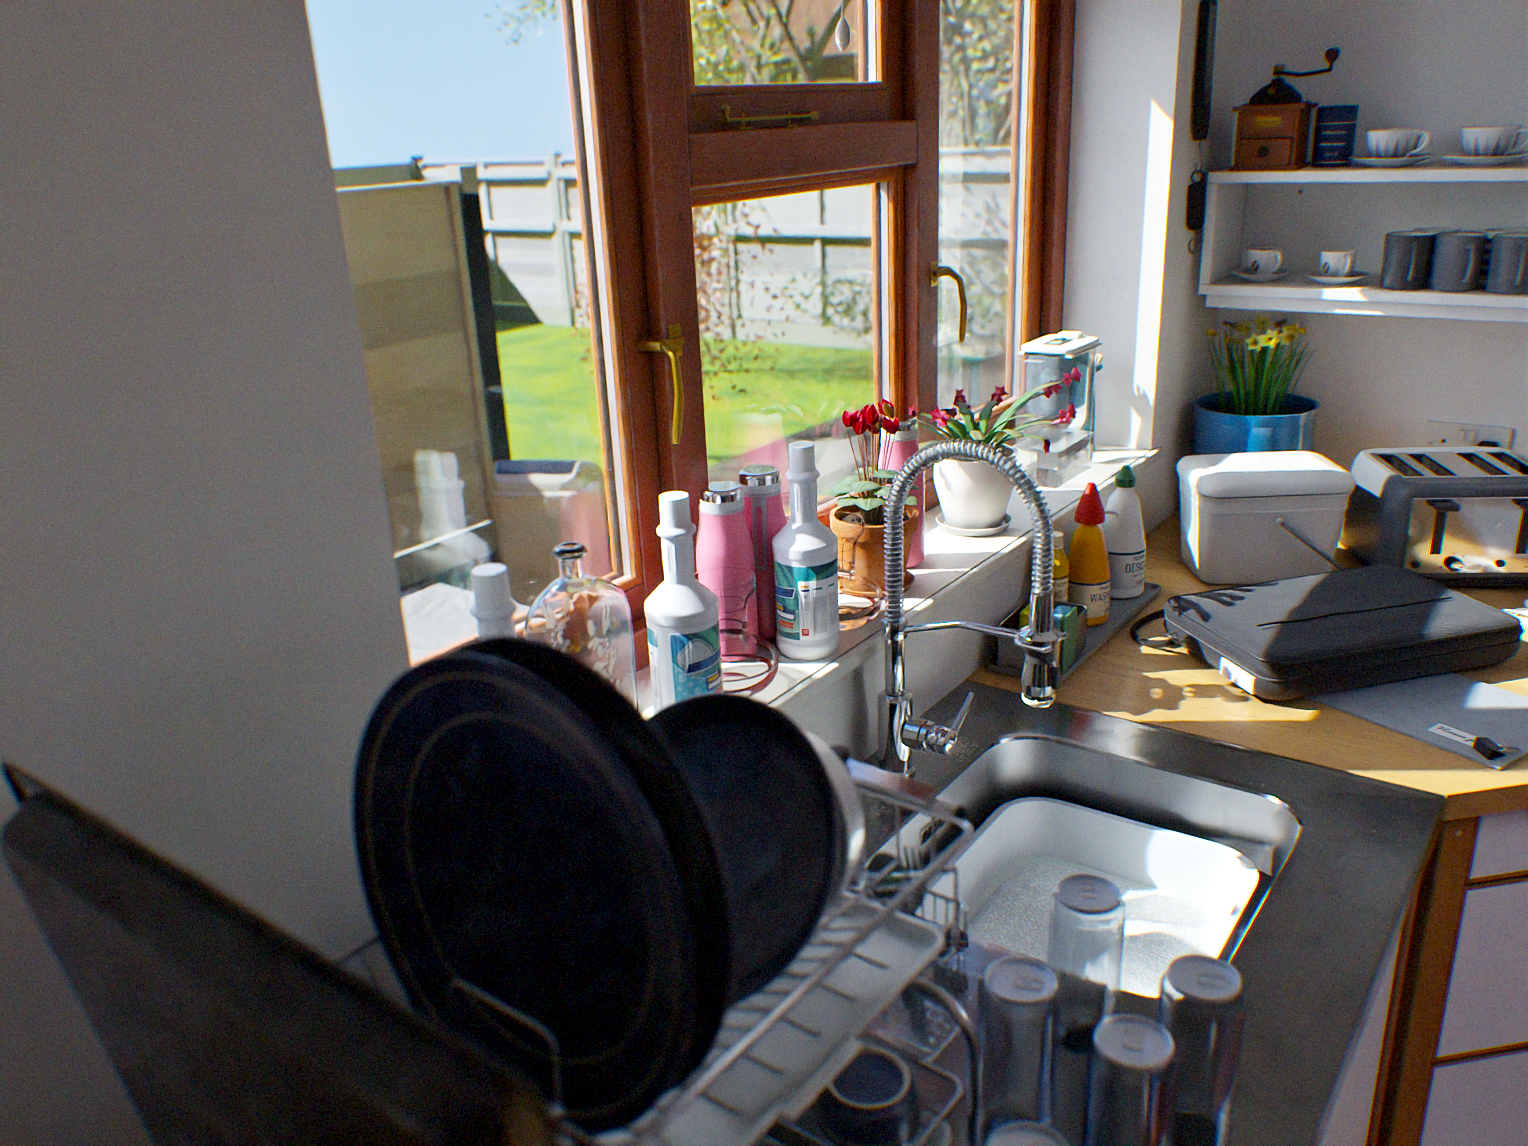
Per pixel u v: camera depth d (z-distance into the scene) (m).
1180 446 2.548
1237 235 2.480
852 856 0.843
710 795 0.884
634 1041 0.665
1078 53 2.249
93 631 0.789
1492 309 2.137
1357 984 1.202
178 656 0.839
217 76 0.792
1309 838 1.441
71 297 0.743
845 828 0.834
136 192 0.763
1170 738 1.679
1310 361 2.521
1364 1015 1.183
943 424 1.852
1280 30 2.368
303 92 0.842
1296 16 2.345
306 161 0.852
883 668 1.664
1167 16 2.143
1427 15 2.225
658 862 0.612
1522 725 1.657
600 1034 0.689
